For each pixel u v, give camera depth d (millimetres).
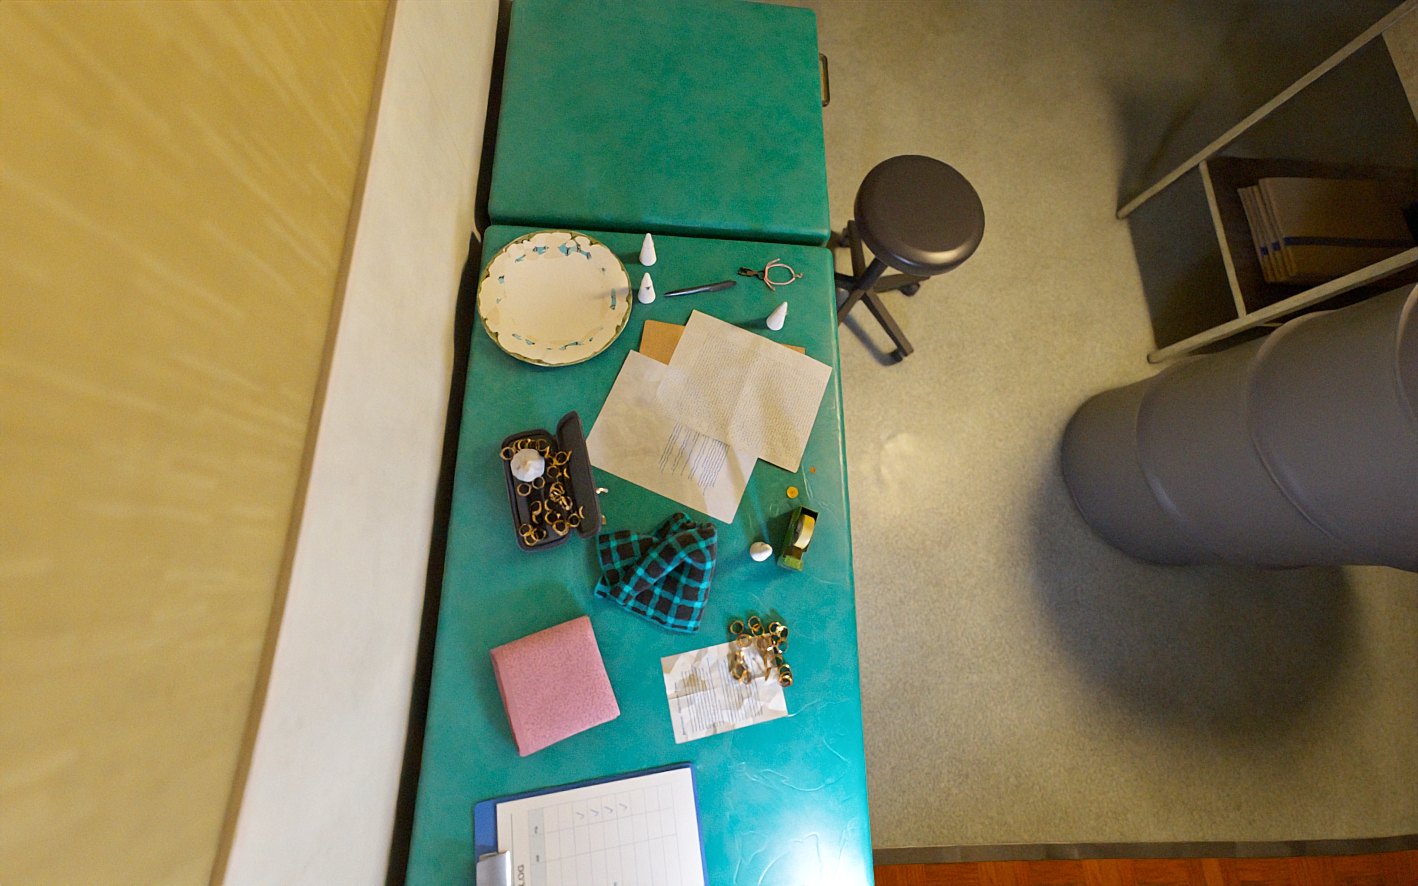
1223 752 1579
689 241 993
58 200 312
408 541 755
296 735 520
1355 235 1632
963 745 1503
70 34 317
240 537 449
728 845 754
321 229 545
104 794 350
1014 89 2147
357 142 607
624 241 978
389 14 668
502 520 831
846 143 1990
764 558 842
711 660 813
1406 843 1569
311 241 530
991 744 1512
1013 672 1569
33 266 300
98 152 332
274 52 477
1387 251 1627
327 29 551
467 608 795
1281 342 1255
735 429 902
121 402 347
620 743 771
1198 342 1726
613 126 1036
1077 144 2110
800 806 776
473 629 788
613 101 1051
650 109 1055
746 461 893
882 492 1664
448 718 757
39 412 304
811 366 950
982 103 2111
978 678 1554
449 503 914
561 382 896
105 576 342
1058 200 2031
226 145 425
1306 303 1472
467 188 950
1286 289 1649
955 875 1421
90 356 329
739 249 1000
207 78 409
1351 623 1723
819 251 1018
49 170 307
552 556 825
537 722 746
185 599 399
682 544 791
